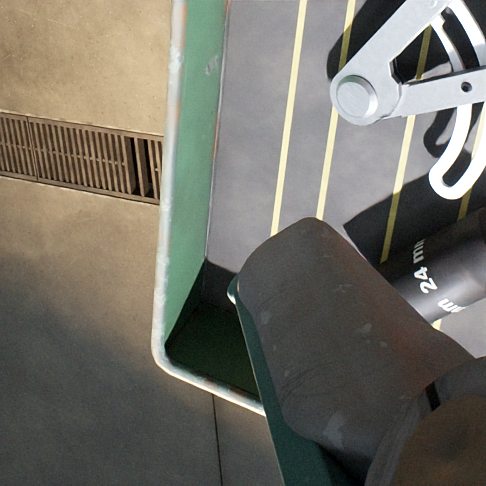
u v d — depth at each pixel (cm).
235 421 172.4
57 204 173.9
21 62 165.2
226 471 178.5
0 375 201.4
